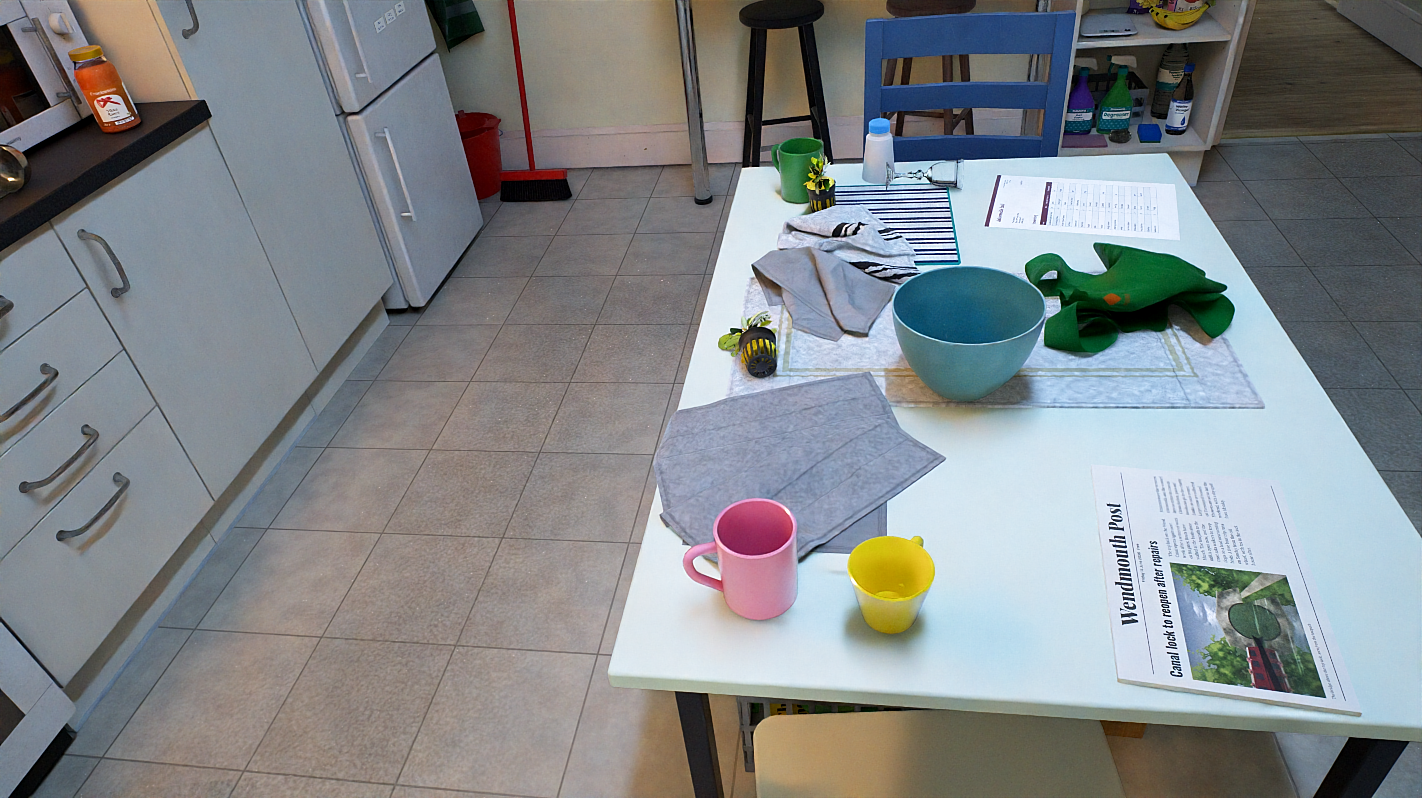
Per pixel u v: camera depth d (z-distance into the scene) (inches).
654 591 37.06
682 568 37.91
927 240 58.27
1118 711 31.07
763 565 33.22
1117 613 33.70
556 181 139.15
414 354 108.92
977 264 55.45
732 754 62.96
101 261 68.62
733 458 43.03
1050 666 32.45
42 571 63.94
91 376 68.07
